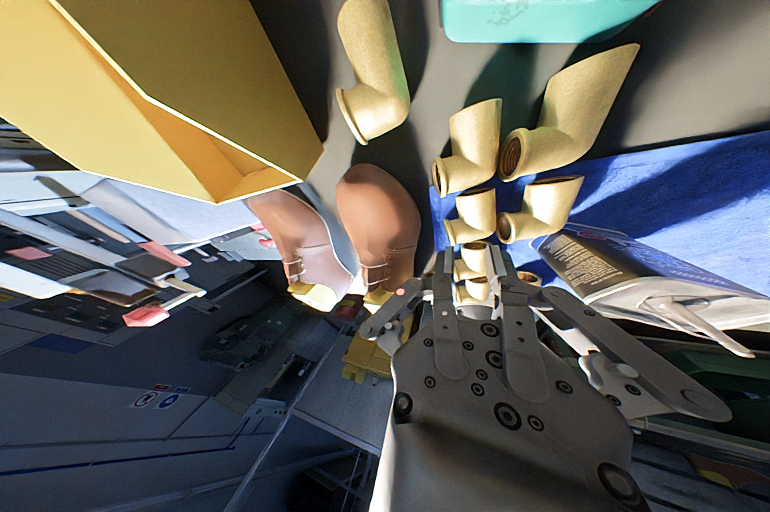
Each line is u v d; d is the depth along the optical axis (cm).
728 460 79.1
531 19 8.1
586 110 9.4
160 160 16.0
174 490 178.9
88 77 13.0
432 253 24.8
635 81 10.0
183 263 36.5
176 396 199.2
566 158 11.2
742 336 113.9
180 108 8.0
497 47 10.3
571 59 10.0
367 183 14.8
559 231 15.5
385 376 154.8
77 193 31.9
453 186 13.8
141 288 20.9
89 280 17.9
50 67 11.8
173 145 16.8
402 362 7.8
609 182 13.4
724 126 10.3
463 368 6.5
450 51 10.9
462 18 8.5
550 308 8.9
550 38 9.1
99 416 156.0
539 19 8.1
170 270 23.0
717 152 10.9
